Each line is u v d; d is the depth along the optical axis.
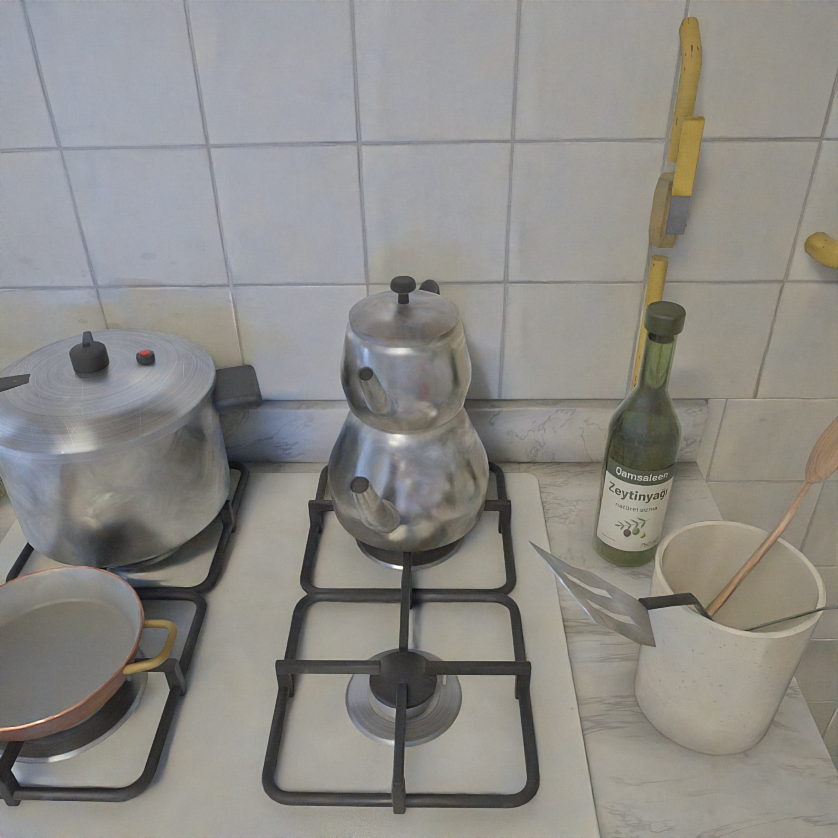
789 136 0.751
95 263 0.843
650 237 0.783
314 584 0.786
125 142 0.770
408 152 0.769
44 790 0.589
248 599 0.771
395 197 0.795
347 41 0.714
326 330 0.883
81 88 0.742
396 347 0.666
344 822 0.582
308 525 0.860
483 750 0.629
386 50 0.717
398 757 0.580
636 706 0.670
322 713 0.661
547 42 0.710
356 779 0.611
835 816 0.585
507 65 0.722
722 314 0.860
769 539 0.619
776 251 0.817
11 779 0.585
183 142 0.769
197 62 0.727
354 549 0.827
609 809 0.594
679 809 0.593
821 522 1.026
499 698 0.670
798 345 0.879
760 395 0.918
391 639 0.726
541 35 0.707
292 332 0.885
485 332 0.880
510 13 0.698
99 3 0.700
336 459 0.766
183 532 0.762
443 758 0.624
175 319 0.879
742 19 0.695
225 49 0.720
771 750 0.632
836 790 0.602
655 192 0.759
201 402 0.728
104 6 0.701
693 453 0.944
